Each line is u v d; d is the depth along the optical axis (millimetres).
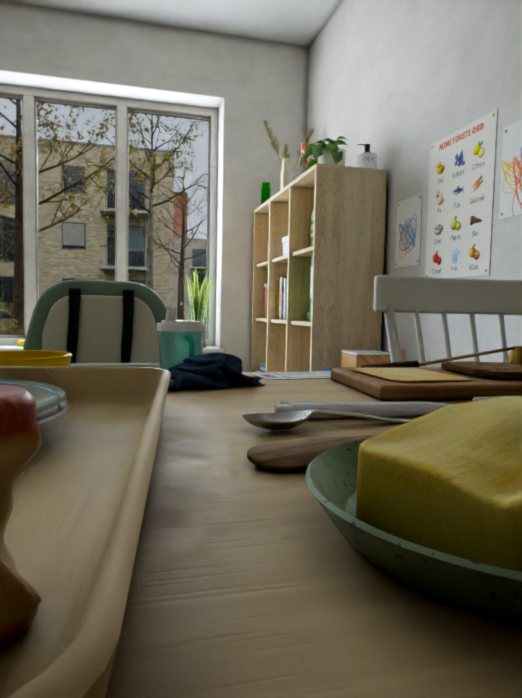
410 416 380
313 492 165
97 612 77
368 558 152
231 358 549
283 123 3590
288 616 129
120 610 80
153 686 104
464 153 1934
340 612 131
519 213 1664
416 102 2260
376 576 150
